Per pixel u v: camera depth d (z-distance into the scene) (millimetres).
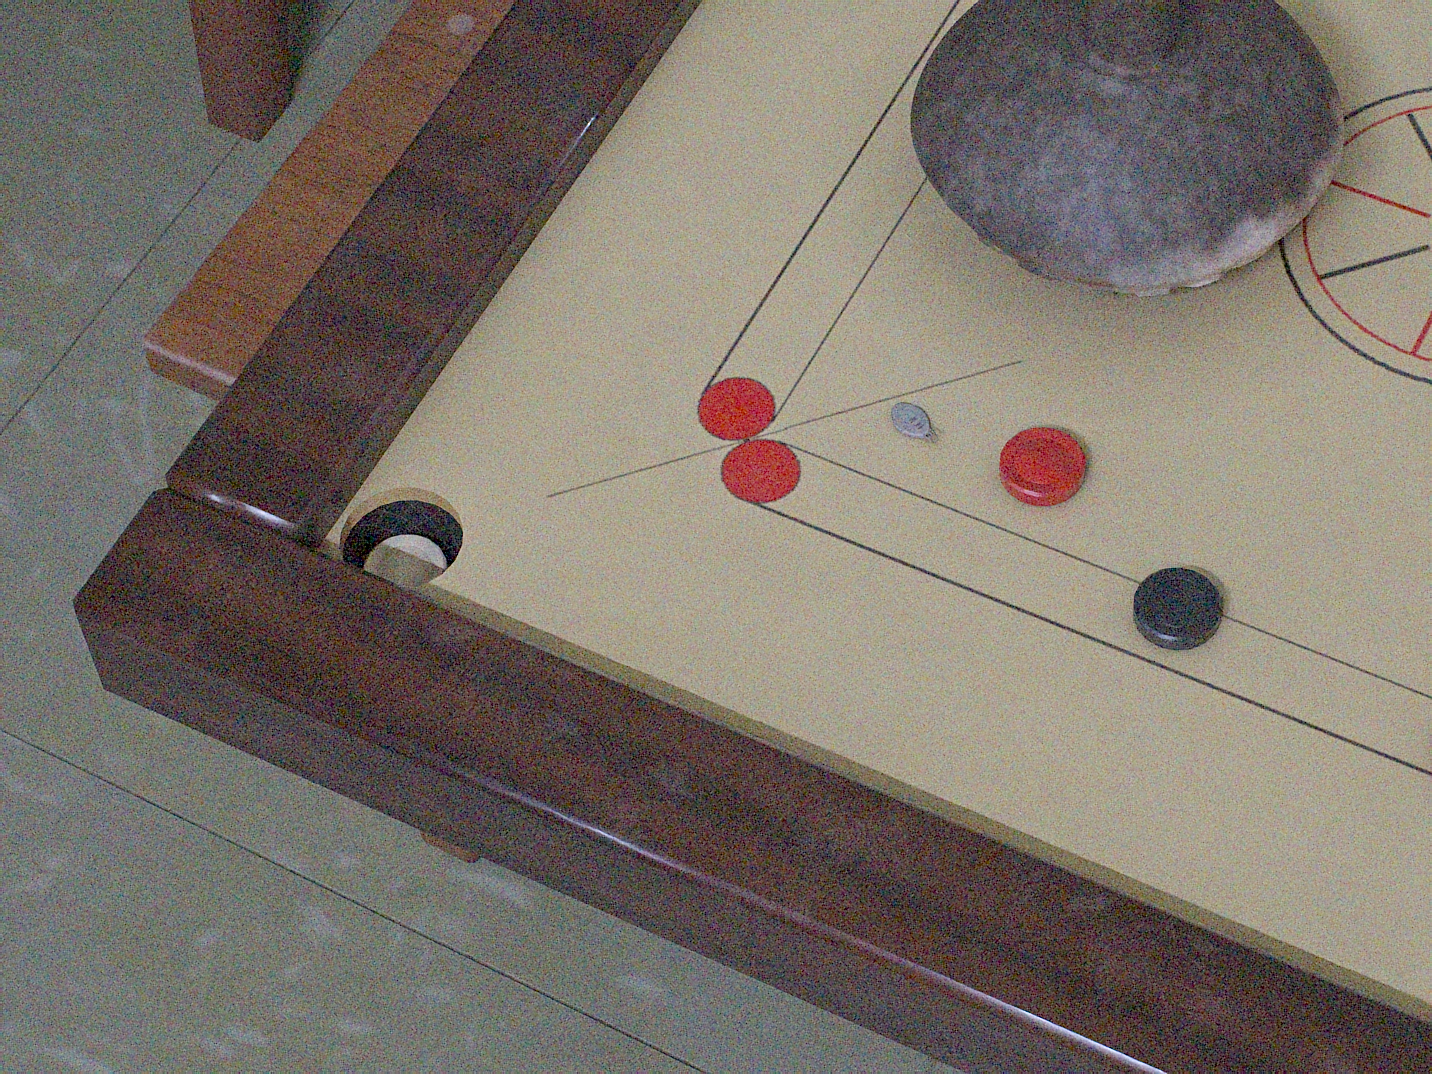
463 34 1469
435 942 1703
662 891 1190
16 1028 1687
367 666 1224
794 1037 1665
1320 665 1227
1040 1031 1135
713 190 1362
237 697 1236
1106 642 1236
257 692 1225
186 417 1891
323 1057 1671
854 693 1229
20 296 1944
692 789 1190
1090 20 1278
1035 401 1297
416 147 1358
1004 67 1299
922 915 1158
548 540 1272
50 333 1928
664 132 1380
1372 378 1296
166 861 1736
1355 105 1371
